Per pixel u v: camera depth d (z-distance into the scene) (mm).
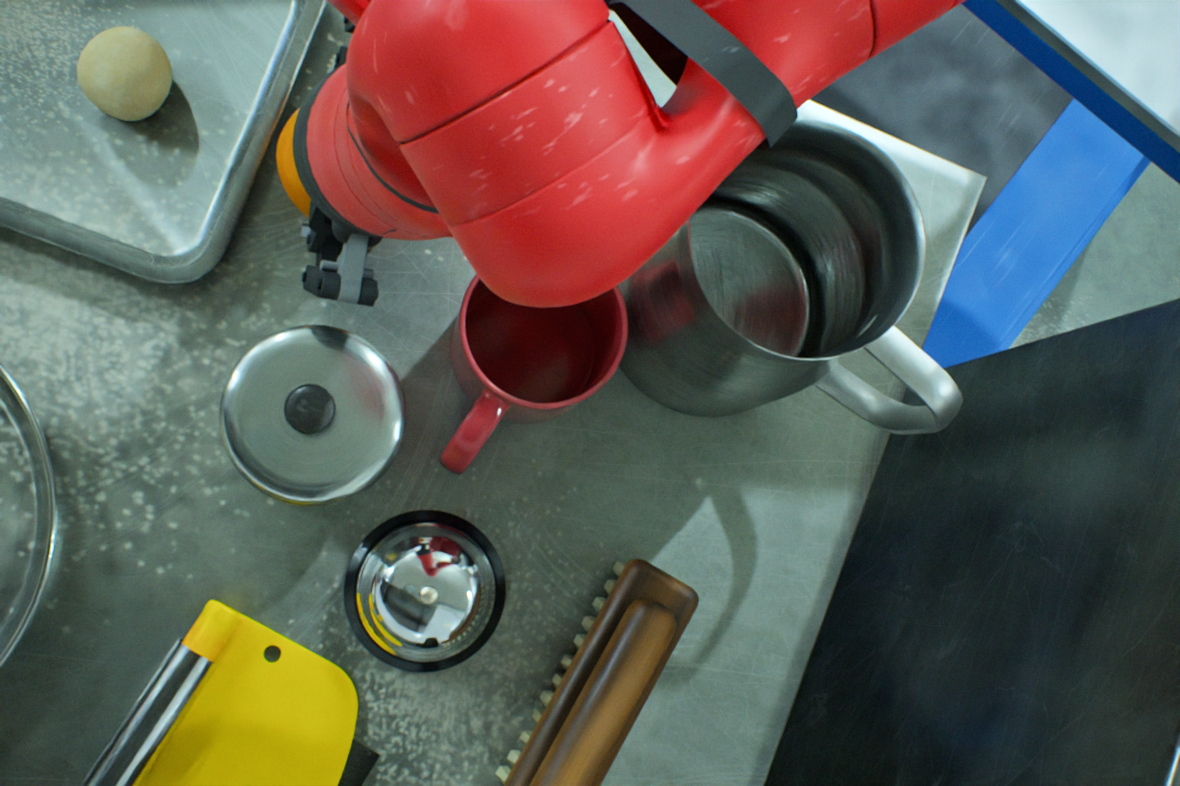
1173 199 1753
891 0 367
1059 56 888
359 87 379
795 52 364
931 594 834
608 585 727
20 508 695
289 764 697
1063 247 1562
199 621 685
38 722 687
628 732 680
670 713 733
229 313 721
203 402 714
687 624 691
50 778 685
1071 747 618
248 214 728
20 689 688
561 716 673
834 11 362
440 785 712
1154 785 551
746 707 739
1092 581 658
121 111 702
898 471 979
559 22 353
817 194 681
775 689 743
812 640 748
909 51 1450
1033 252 1556
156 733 672
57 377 705
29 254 710
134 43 694
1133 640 605
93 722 691
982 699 717
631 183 363
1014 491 781
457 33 346
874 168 594
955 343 1531
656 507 744
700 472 749
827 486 759
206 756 691
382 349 731
